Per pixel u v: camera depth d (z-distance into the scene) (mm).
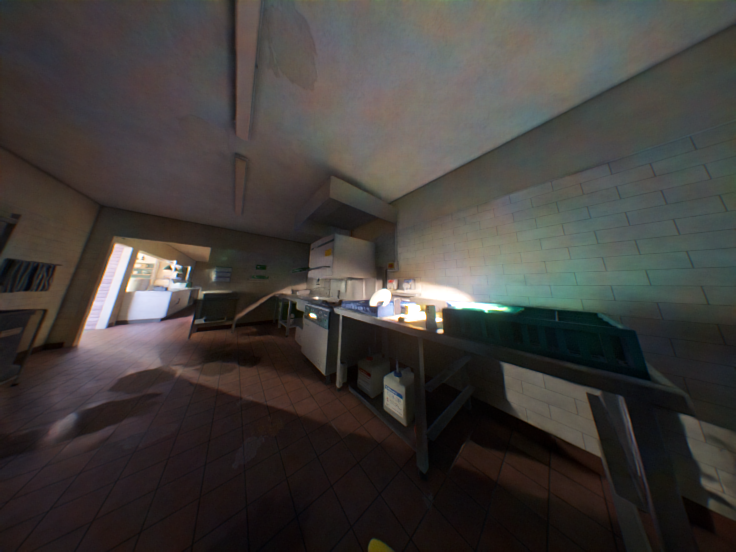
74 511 596
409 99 963
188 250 5562
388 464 773
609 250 816
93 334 2582
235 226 3150
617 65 802
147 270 5983
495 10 649
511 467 769
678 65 751
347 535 551
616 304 779
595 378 409
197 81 895
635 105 823
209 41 746
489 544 537
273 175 1656
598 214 858
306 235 3642
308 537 545
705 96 694
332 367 1413
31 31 726
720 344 604
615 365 426
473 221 1326
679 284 676
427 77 860
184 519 581
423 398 780
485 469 759
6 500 623
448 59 791
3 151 1368
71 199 1958
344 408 1120
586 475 742
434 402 1160
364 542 536
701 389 617
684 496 612
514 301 1061
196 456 793
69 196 1930
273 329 3054
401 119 1079
